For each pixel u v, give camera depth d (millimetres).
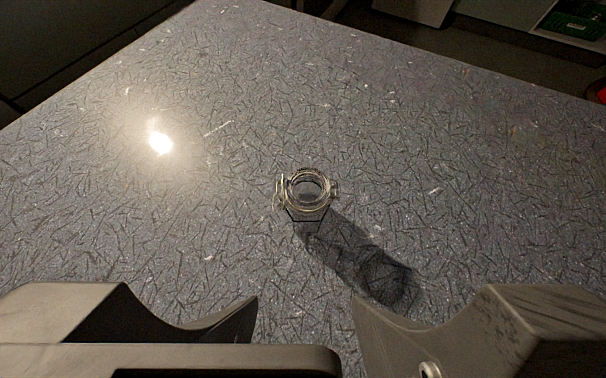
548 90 439
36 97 459
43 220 284
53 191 302
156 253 271
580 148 374
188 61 437
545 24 1678
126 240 277
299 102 397
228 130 362
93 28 493
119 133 351
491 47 1828
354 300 136
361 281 266
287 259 274
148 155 334
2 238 272
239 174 326
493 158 357
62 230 279
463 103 413
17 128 348
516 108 412
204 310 246
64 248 270
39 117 359
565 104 423
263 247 279
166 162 330
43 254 266
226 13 521
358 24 1908
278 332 239
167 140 348
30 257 263
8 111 425
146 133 353
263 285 259
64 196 300
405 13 1870
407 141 366
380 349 94
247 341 120
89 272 259
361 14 1984
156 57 439
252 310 128
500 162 354
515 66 1723
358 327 127
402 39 1831
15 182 306
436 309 255
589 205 325
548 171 350
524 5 1610
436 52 1767
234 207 302
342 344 236
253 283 260
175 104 384
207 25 495
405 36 1853
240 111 382
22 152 328
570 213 318
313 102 399
